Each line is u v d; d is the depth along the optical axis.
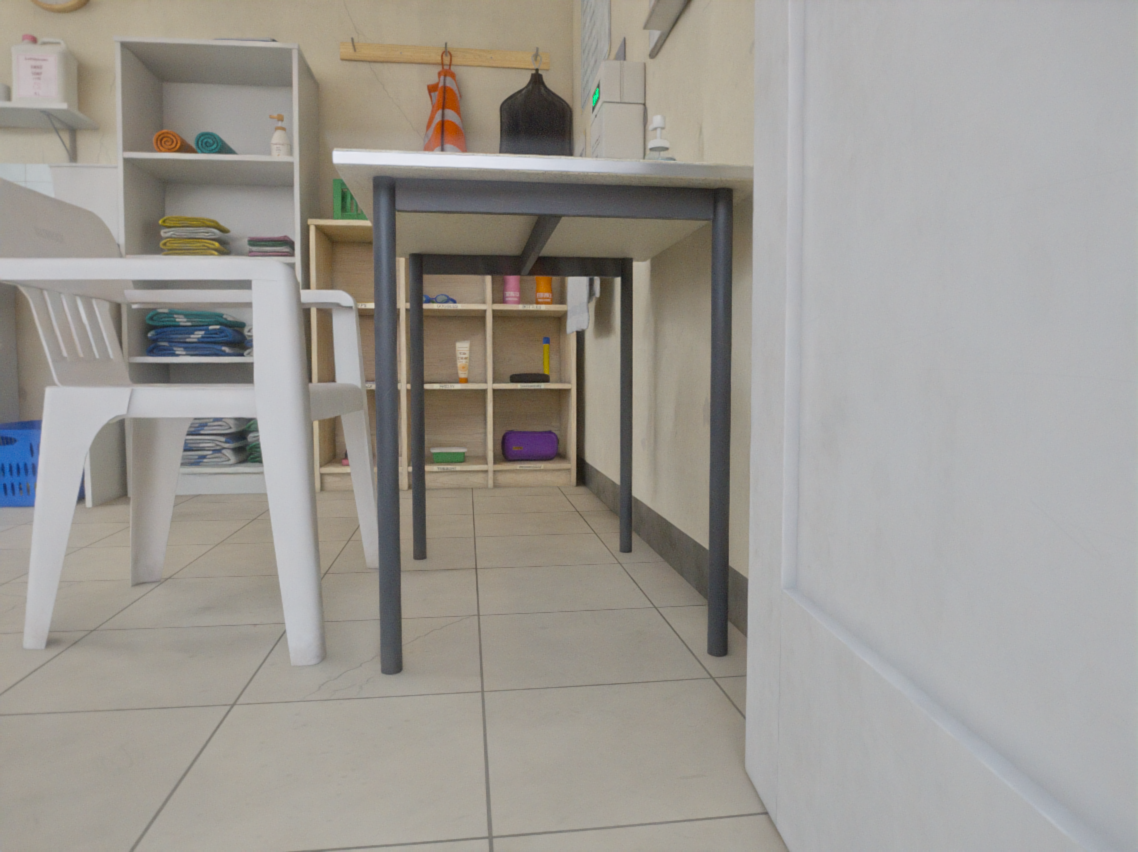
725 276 1.115
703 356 1.450
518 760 0.842
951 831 0.403
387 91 3.050
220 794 0.768
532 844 0.689
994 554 0.389
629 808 0.747
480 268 1.741
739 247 1.253
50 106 2.660
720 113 1.337
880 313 0.517
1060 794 0.337
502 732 0.908
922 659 0.462
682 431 1.596
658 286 1.783
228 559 1.755
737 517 1.274
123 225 2.590
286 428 1.117
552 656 1.155
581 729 0.916
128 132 2.622
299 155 2.668
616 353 2.290
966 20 0.409
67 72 2.751
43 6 2.813
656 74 1.779
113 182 2.704
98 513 2.329
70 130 2.886
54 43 2.766
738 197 1.171
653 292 1.831
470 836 0.701
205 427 2.742
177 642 1.208
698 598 1.453
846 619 0.575
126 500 2.572
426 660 1.138
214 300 1.541
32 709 0.959
